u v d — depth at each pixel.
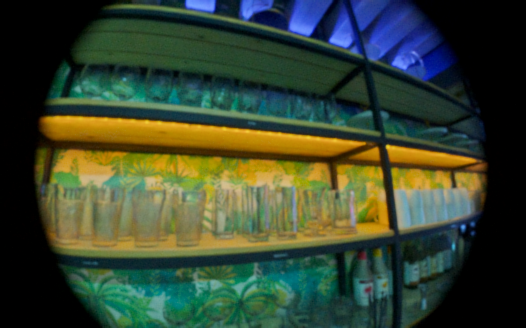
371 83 0.739
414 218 0.705
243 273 0.756
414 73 1.106
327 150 0.848
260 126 0.546
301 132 0.583
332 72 0.856
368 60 0.770
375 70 0.796
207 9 0.935
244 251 0.461
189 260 0.421
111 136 0.621
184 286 0.683
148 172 0.731
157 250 0.407
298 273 0.822
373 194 1.040
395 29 1.025
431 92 0.927
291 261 0.824
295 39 0.664
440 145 0.813
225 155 0.800
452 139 1.148
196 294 0.689
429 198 0.743
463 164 1.209
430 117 1.268
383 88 0.964
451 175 1.316
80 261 0.351
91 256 0.362
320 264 0.861
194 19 0.559
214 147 0.774
